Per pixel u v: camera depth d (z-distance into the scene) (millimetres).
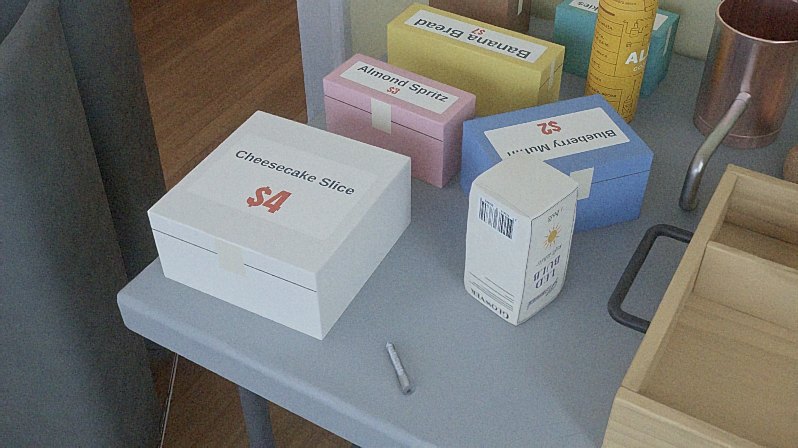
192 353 714
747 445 538
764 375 646
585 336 688
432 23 906
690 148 867
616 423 580
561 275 703
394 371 664
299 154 743
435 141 791
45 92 863
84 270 986
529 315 699
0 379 1008
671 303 626
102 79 1097
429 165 814
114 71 1127
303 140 758
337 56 1262
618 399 565
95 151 1155
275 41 2462
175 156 2072
